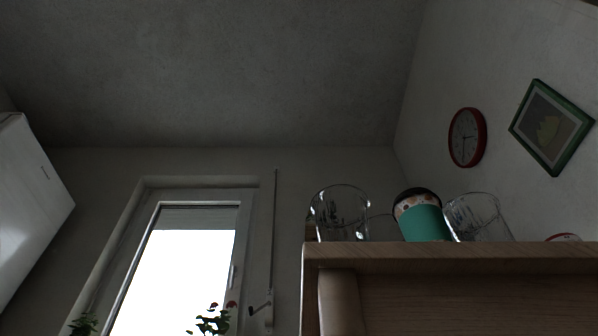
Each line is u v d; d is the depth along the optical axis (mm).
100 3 1866
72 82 2171
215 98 2245
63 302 1546
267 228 1885
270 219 1937
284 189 2135
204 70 2118
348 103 2269
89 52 2044
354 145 2495
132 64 2093
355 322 418
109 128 2399
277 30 1960
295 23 1935
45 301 1550
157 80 2162
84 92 2217
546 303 453
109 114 2325
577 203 884
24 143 1527
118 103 2269
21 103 2269
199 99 2250
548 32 982
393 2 1863
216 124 2377
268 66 2101
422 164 1926
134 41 2001
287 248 1778
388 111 2309
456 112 1460
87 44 2013
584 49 862
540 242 483
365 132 2420
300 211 1986
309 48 2028
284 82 2171
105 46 2021
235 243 1928
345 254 468
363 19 1920
